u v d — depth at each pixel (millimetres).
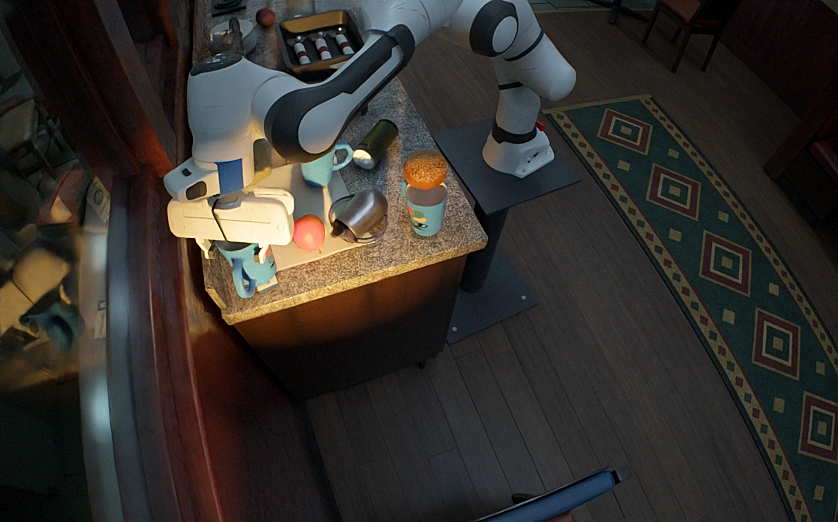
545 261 2055
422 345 1511
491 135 1223
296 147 525
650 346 1848
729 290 2018
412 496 1498
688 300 1976
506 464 1573
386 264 947
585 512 1478
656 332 1886
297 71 1217
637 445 1616
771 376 1772
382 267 943
